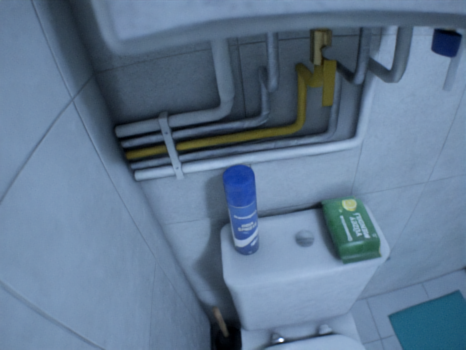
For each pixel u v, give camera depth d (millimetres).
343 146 519
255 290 568
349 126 519
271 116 495
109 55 396
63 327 244
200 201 632
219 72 334
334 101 455
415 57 419
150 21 118
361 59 329
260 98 470
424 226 802
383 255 530
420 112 500
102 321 325
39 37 264
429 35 389
